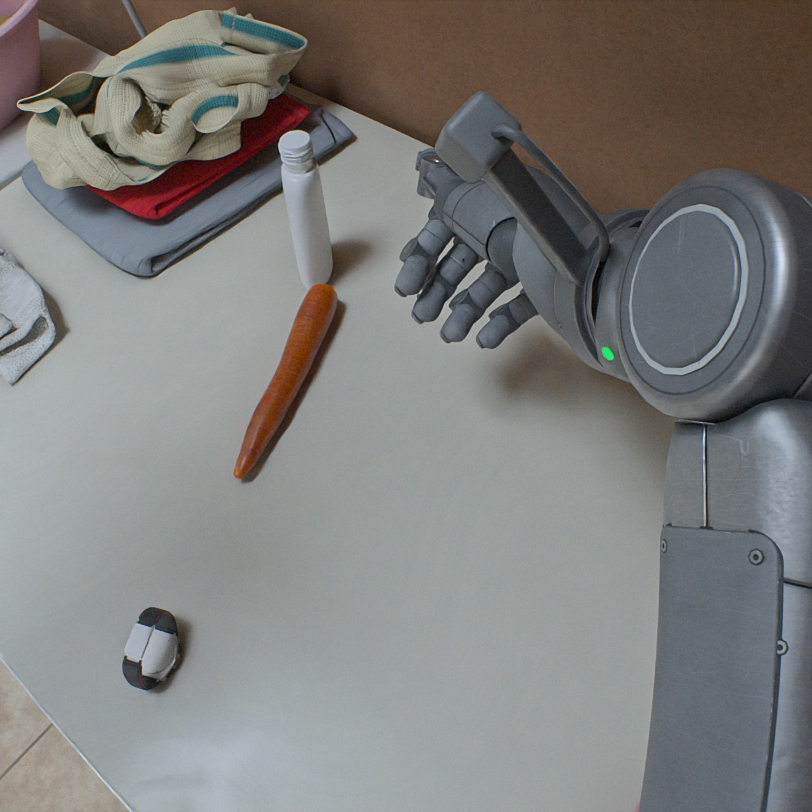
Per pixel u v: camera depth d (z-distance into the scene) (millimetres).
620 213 255
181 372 545
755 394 173
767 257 164
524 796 374
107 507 481
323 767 386
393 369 541
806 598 163
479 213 321
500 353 547
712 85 471
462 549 460
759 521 172
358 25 655
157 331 569
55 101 579
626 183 584
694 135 509
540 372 536
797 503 166
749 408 179
